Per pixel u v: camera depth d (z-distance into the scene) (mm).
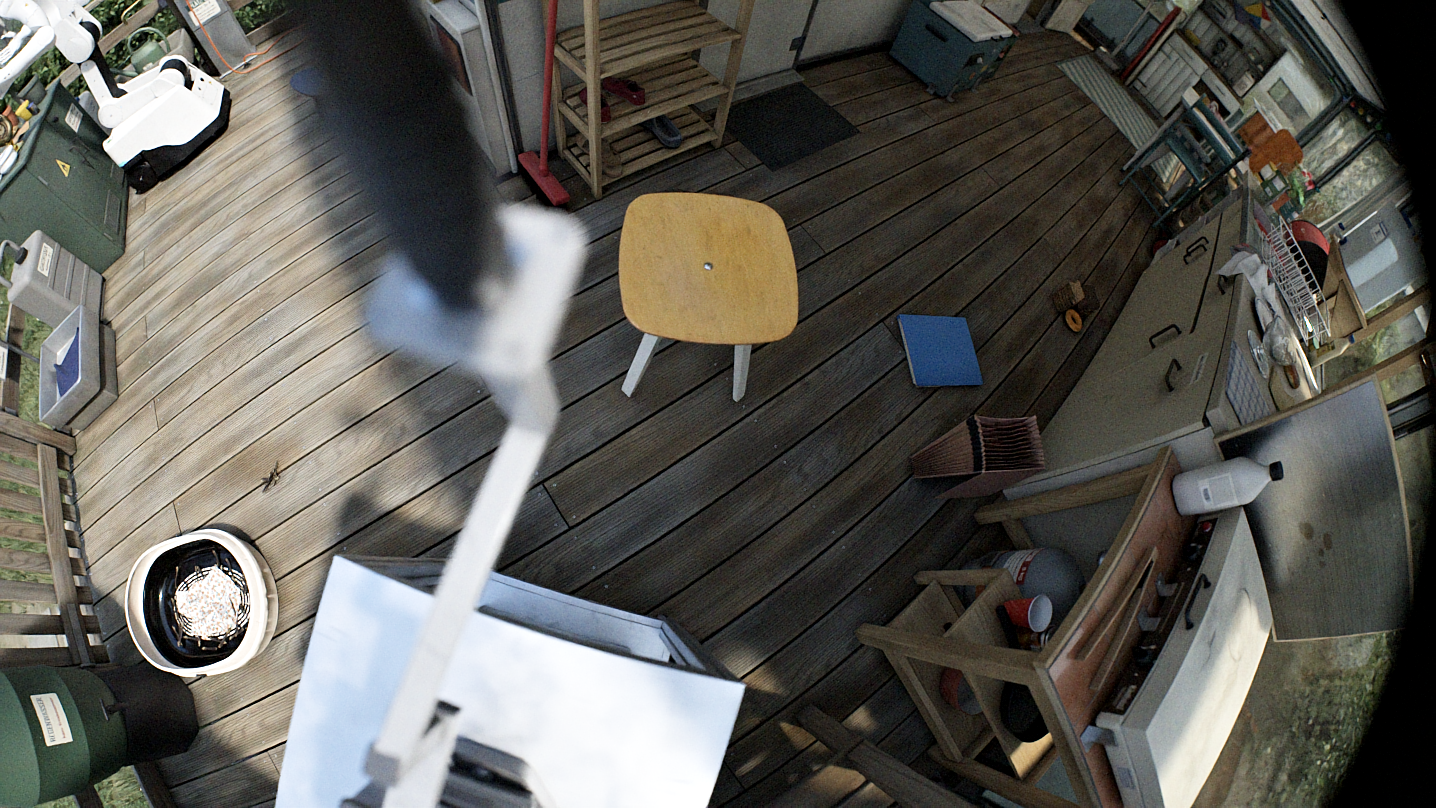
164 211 1688
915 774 593
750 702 1102
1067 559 843
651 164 1585
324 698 497
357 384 1390
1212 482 453
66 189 1209
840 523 1254
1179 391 651
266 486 1266
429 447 1328
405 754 236
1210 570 410
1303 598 265
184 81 1530
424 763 305
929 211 1626
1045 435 1181
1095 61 2413
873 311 1470
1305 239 586
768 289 1008
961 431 1072
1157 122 2220
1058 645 491
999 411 1355
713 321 981
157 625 1062
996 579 840
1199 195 1270
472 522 283
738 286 1020
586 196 1610
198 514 1246
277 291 1508
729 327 975
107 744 650
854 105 1824
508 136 1485
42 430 1137
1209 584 392
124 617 1110
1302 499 286
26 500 959
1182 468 580
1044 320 1476
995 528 1230
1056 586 810
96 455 1300
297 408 1365
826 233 1569
